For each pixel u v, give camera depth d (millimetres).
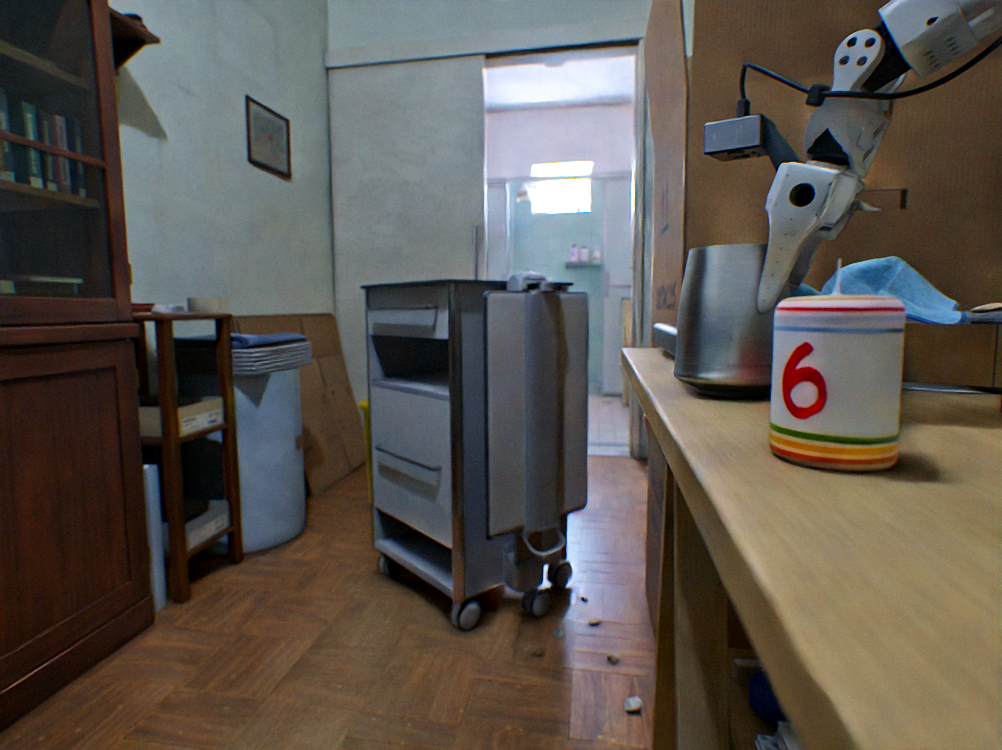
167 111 1980
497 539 1472
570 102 5599
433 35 3058
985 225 919
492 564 1467
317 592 1632
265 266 2580
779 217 374
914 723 98
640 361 732
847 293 699
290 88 2776
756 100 962
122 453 1376
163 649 1363
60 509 1224
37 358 1165
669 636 900
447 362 1842
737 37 951
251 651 1351
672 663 915
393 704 1166
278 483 1954
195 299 1677
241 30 2390
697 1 950
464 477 1390
